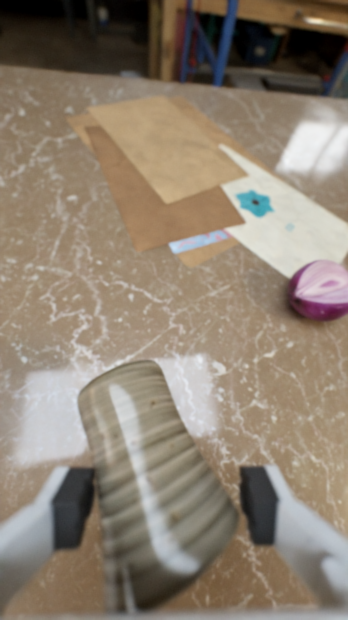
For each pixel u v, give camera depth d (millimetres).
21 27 2313
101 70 2104
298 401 237
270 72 1162
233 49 2787
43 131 390
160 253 302
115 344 240
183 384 231
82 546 169
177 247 307
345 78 1298
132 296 268
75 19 2454
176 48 2491
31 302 250
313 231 358
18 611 152
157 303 268
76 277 271
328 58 2918
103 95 469
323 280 255
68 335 238
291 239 344
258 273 308
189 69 1100
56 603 155
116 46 2393
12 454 189
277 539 79
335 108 584
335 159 468
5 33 2205
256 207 363
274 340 265
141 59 2323
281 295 296
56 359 226
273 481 86
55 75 482
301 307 254
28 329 236
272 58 2807
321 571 67
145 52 2415
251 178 399
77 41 2328
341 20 1160
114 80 504
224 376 239
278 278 308
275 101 558
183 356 244
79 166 361
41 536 73
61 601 156
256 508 79
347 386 251
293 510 75
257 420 224
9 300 248
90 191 339
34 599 155
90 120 420
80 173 354
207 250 313
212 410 223
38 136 382
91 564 166
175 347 247
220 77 684
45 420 202
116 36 2515
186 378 234
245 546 181
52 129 396
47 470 187
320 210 383
